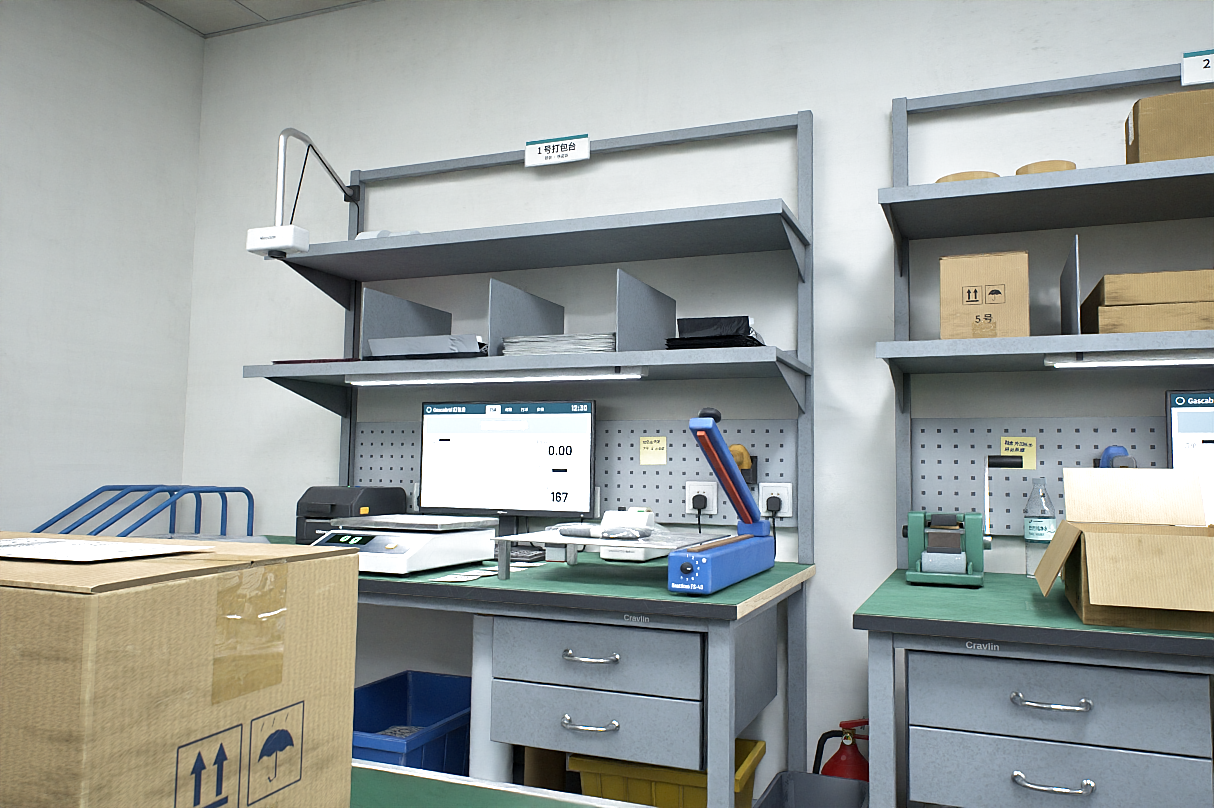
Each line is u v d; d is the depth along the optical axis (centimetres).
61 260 279.7
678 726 168.6
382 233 281.4
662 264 258.9
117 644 34.4
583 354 212.9
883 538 230.7
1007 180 186.8
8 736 34.0
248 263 316.6
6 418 263.2
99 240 291.8
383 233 281.8
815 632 235.2
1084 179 181.4
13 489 264.8
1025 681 147.7
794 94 248.4
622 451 255.4
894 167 230.7
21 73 269.0
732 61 255.8
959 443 222.6
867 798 173.0
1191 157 185.8
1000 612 155.5
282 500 303.0
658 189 261.2
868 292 236.9
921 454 225.7
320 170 307.9
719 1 258.7
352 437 288.7
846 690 231.2
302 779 44.5
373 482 285.9
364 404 293.6
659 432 251.7
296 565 44.2
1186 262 210.5
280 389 306.9
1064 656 144.0
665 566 221.5
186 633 37.5
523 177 278.1
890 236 235.9
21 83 268.9
